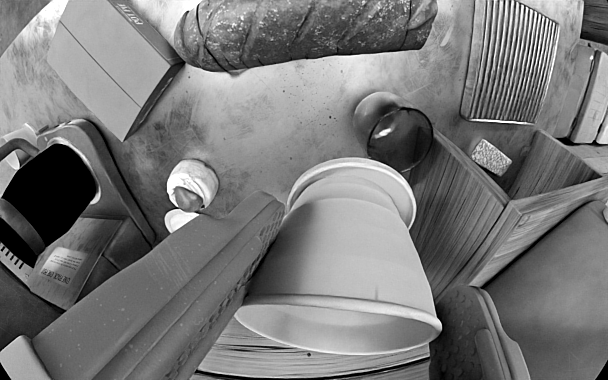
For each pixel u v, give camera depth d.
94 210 0.317
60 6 0.125
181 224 0.358
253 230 0.050
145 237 0.364
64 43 0.136
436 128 0.284
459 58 0.219
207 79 0.234
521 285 0.136
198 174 0.286
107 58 0.165
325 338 0.096
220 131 0.278
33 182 0.156
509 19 0.158
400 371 0.253
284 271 0.058
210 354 0.296
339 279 0.051
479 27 0.177
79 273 0.209
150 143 0.279
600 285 0.062
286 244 0.069
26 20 0.476
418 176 0.300
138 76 0.185
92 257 0.237
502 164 0.310
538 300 0.112
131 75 0.183
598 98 0.503
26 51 0.139
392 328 0.085
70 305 0.165
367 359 0.281
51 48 0.133
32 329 0.088
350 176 0.102
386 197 0.095
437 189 0.250
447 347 0.050
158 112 0.252
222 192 0.342
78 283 0.196
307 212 0.082
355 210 0.076
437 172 0.247
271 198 0.065
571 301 0.081
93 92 0.185
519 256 0.159
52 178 0.185
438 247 0.248
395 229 0.072
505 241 0.133
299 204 0.094
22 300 0.089
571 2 0.114
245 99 0.254
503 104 0.235
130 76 0.183
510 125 0.275
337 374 0.268
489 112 0.242
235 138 0.285
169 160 0.300
